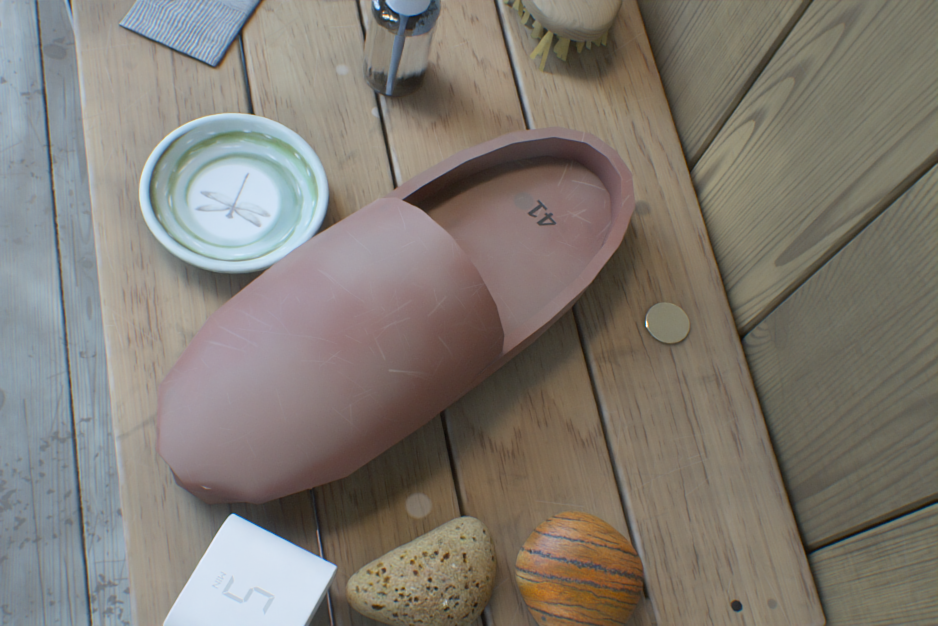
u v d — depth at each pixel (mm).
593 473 612
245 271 603
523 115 700
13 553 1029
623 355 640
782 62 582
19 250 1137
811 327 588
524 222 635
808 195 574
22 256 1135
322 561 521
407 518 588
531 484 605
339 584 571
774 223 611
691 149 699
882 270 520
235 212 630
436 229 545
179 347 605
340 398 531
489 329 556
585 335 642
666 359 643
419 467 599
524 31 713
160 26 673
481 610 556
